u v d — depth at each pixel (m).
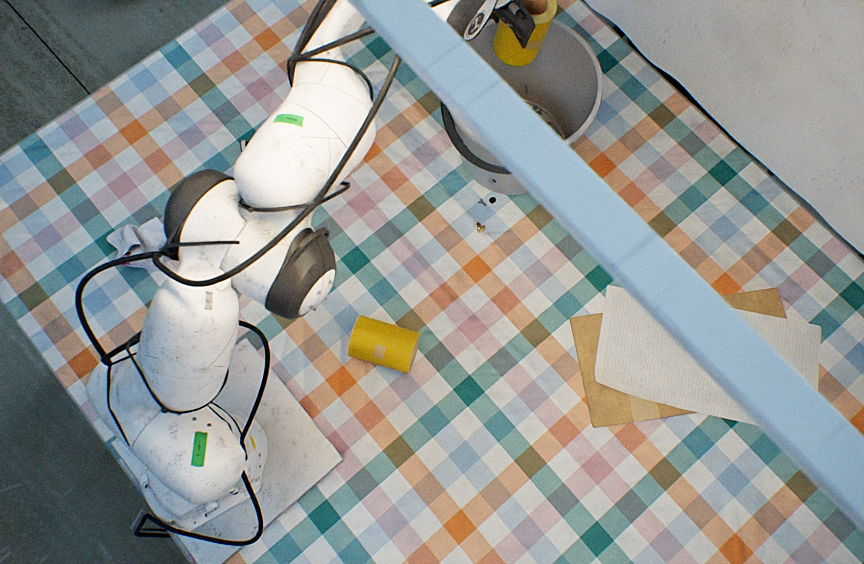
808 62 1.373
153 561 2.220
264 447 1.450
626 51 1.732
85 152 1.659
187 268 0.955
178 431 1.088
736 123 1.630
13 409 2.348
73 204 1.624
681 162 1.652
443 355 1.528
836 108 1.395
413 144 1.666
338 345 1.535
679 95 1.699
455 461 1.468
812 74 1.384
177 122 1.681
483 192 1.632
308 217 0.950
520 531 1.431
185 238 0.953
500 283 1.573
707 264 1.584
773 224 1.609
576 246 1.596
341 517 1.439
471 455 1.471
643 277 0.504
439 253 1.592
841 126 1.413
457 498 1.448
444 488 1.454
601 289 1.568
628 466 1.465
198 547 1.411
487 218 1.615
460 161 1.654
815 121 1.454
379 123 1.681
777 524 1.435
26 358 2.393
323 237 0.965
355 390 1.508
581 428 1.486
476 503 1.446
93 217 1.616
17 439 2.322
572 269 1.581
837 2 1.250
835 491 0.466
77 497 2.272
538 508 1.443
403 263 1.586
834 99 1.385
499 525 1.434
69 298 1.564
